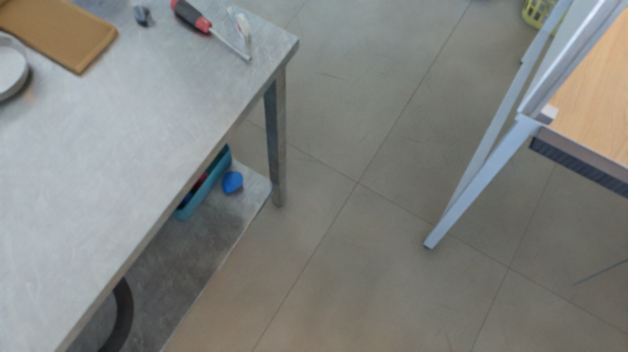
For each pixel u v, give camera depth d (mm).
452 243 1852
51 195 920
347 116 2039
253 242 1817
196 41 1067
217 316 1712
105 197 924
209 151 970
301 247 1819
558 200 1939
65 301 849
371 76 2119
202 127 989
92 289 859
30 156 948
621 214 1929
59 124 977
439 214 1894
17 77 999
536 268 1830
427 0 2294
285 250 1812
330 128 2014
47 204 913
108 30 1064
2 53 1019
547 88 955
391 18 2244
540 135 1019
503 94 2116
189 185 962
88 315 861
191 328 1692
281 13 2225
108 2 1096
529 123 1043
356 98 2074
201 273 1544
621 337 1749
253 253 1802
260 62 1055
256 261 1791
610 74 1082
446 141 2016
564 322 1760
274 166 1564
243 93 1023
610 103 1054
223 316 1712
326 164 1951
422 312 1750
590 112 1042
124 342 1453
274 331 1701
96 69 1029
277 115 1286
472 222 1887
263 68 1049
